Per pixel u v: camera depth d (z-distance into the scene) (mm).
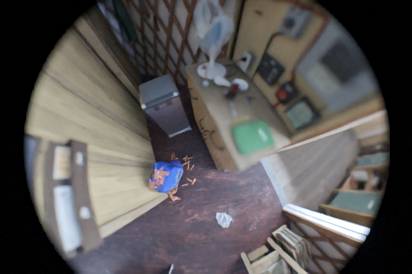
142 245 960
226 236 1038
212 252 971
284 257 639
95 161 423
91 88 488
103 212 353
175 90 728
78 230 170
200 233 1049
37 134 155
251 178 1253
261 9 242
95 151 448
